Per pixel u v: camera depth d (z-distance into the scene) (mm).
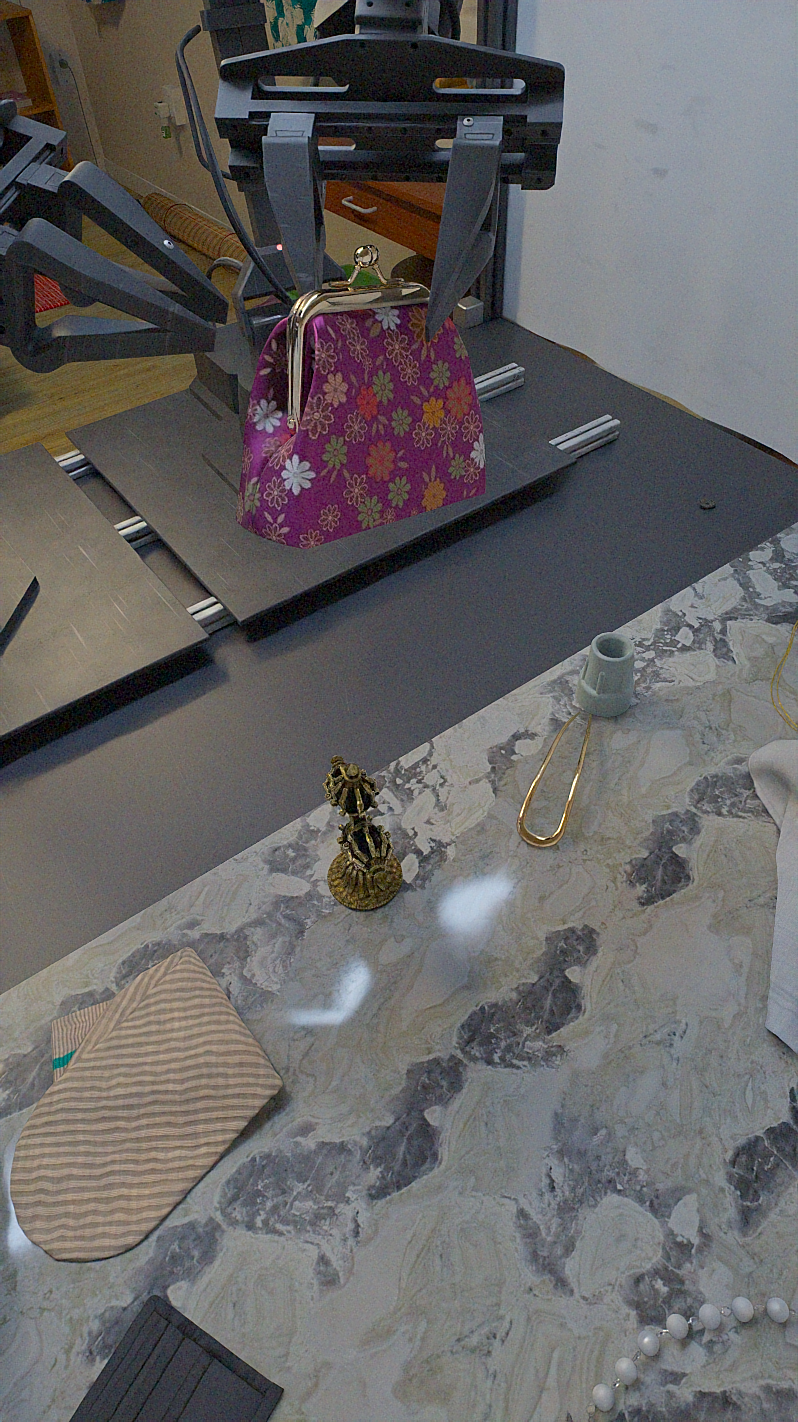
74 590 757
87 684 680
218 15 672
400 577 796
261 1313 425
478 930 557
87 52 3904
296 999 531
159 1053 497
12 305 339
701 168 835
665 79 817
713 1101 484
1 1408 404
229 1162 471
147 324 363
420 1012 523
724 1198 452
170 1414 398
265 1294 430
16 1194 460
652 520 840
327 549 784
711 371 926
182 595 789
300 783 642
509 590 779
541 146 395
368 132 384
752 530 825
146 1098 484
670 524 835
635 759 645
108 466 887
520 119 376
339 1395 403
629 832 603
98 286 336
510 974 537
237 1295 430
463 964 542
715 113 800
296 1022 521
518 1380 405
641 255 927
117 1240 445
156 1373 409
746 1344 411
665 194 874
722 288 871
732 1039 506
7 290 334
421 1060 504
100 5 3612
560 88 376
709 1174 459
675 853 590
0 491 863
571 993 528
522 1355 411
